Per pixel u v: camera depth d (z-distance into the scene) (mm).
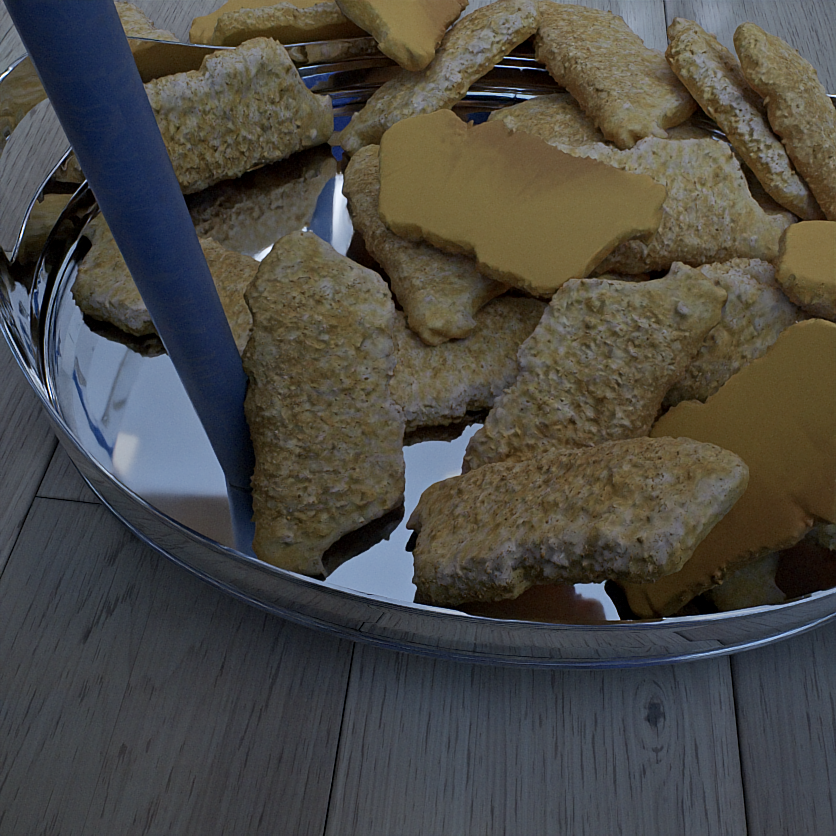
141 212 266
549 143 425
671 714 334
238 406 344
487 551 298
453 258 417
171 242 279
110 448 395
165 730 327
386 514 379
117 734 325
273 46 462
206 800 313
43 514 378
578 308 363
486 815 312
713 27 616
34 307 419
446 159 407
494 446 368
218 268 437
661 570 259
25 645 344
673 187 409
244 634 349
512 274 386
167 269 285
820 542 320
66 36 223
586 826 311
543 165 393
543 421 356
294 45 504
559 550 279
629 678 342
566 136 451
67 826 307
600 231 379
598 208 382
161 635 348
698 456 283
